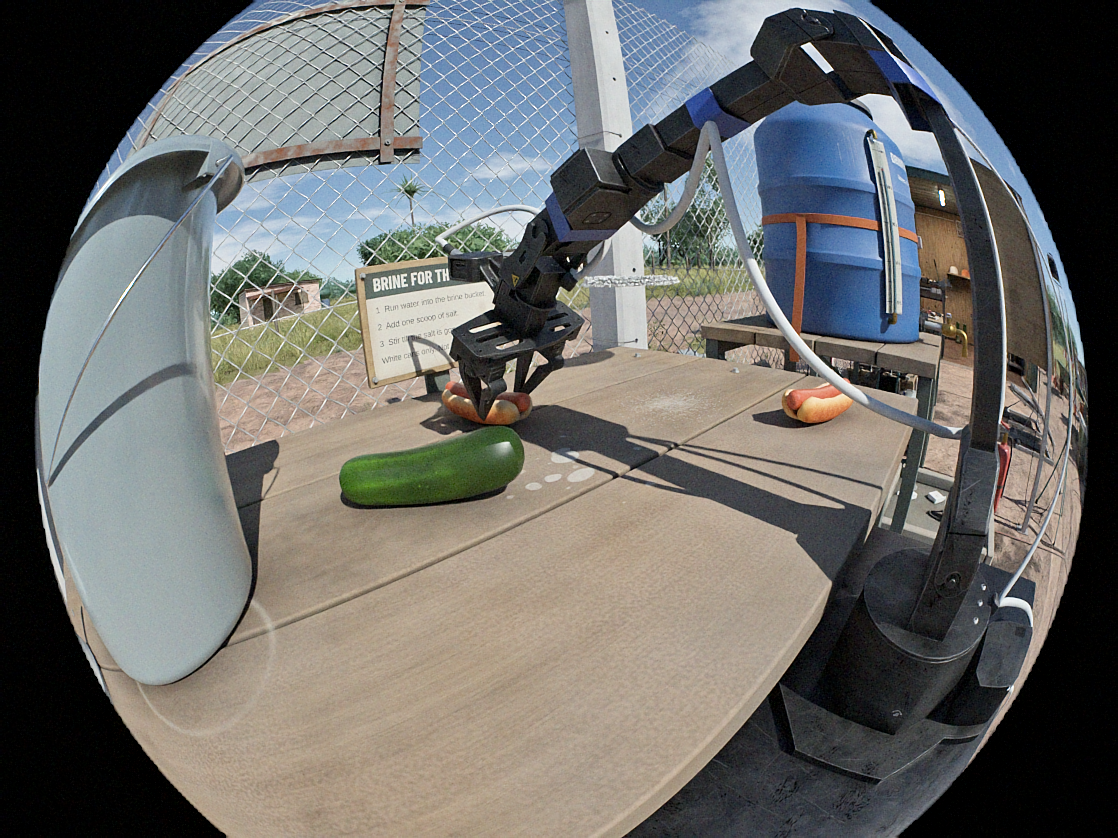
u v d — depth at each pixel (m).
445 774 0.137
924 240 5.441
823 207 0.901
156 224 0.116
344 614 0.230
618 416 0.529
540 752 0.149
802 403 0.434
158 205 0.111
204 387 0.194
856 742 0.183
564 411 0.559
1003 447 1.144
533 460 0.427
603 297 1.239
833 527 0.276
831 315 0.986
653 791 0.126
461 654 0.205
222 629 0.182
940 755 0.113
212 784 0.077
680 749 0.144
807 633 0.215
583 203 0.297
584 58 0.985
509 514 0.336
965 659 0.147
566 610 0.235
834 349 0.944
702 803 0.184
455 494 0.339
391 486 0.332
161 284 0.135
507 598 0.247
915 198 4.895
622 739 0.153
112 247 0.085
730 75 0.201
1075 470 0.800
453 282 0.664
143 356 0.131
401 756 0.143
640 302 1.256
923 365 0.769
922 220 5.308
